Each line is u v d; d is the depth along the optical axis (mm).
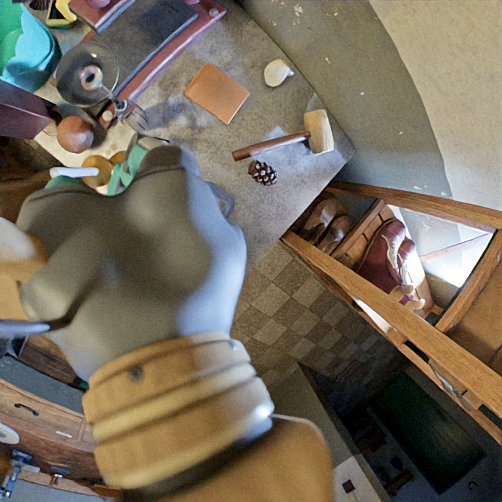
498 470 1358
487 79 165
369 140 483
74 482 703
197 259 65
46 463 601
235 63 383
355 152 575
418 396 2992
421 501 1770
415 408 2899
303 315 1853
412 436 2627
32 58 206
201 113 406
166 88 364
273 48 389
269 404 58
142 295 52
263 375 2022
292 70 421
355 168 648
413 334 316
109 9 170
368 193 620
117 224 55
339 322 2070
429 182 426
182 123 402
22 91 199
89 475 721
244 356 65
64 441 594
